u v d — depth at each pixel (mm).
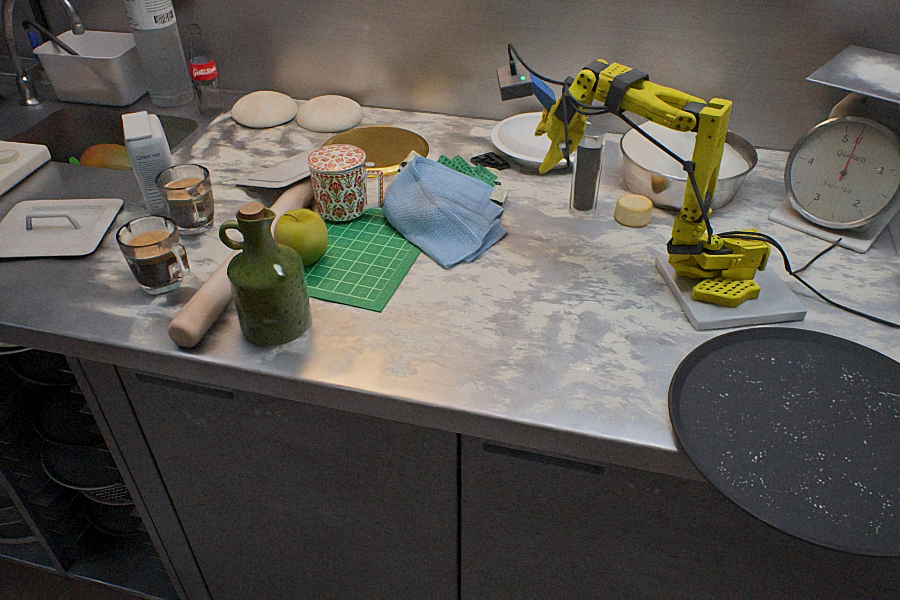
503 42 1346
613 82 882
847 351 910
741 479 761
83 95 1501
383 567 1154
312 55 1462
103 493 1387
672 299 997
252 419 998
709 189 933
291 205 1128
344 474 1022
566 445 832
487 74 1392
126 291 1021
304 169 1188
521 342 931
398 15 1366
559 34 1310
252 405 978
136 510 1305
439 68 1409
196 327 911
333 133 1405
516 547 1023
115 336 946
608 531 946
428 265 1063
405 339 937
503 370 891
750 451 789
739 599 963
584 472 884
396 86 1456
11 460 1314
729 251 950
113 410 1075
